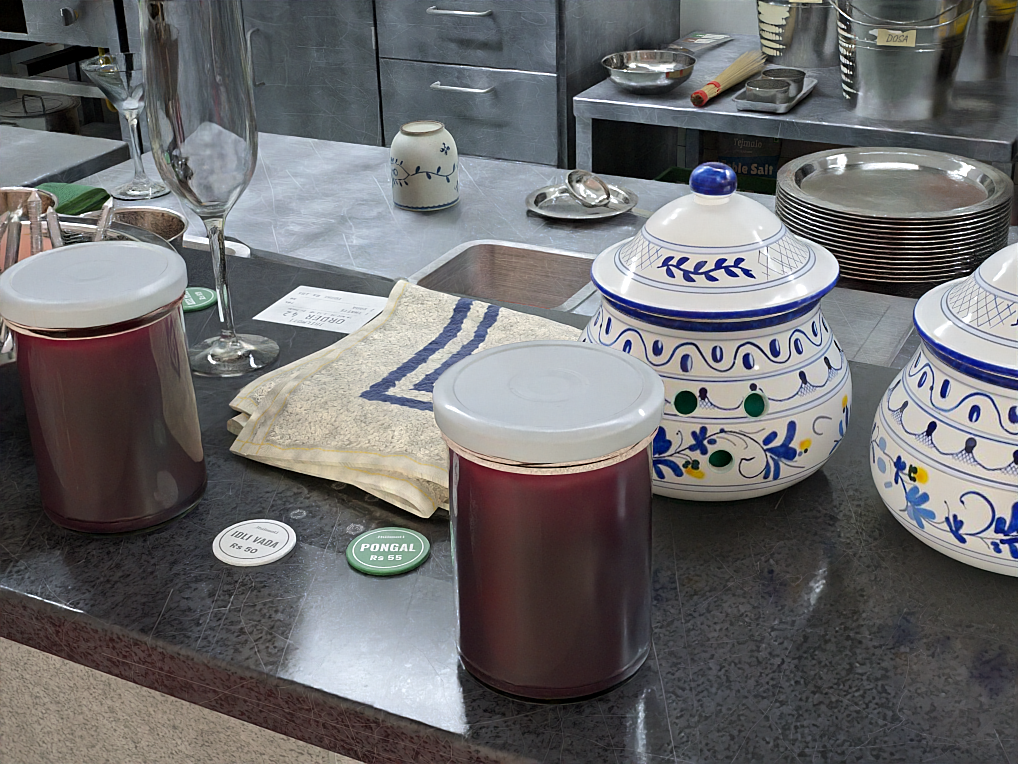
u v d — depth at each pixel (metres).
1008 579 0.613
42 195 1.057
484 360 0.546
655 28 3.491
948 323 0.601
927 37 2.680
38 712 1.018
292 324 0.890
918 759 0.511
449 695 0.553
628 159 3.485
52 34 3.708
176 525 0.675
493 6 3.081
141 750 0.977
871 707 0.539
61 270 0.646
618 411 0.504
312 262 1.361
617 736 0.528
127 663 0.605
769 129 2.825
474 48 3.143
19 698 1.022
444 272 1.396
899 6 2.653
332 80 3.353
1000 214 1.308
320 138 3.437
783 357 0.643
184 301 0.923
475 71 3.165
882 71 2.733
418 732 0.538
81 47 4.016
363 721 0.549
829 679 0.555
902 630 0.582
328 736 0.562
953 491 0.590
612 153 3.390
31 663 0.997
